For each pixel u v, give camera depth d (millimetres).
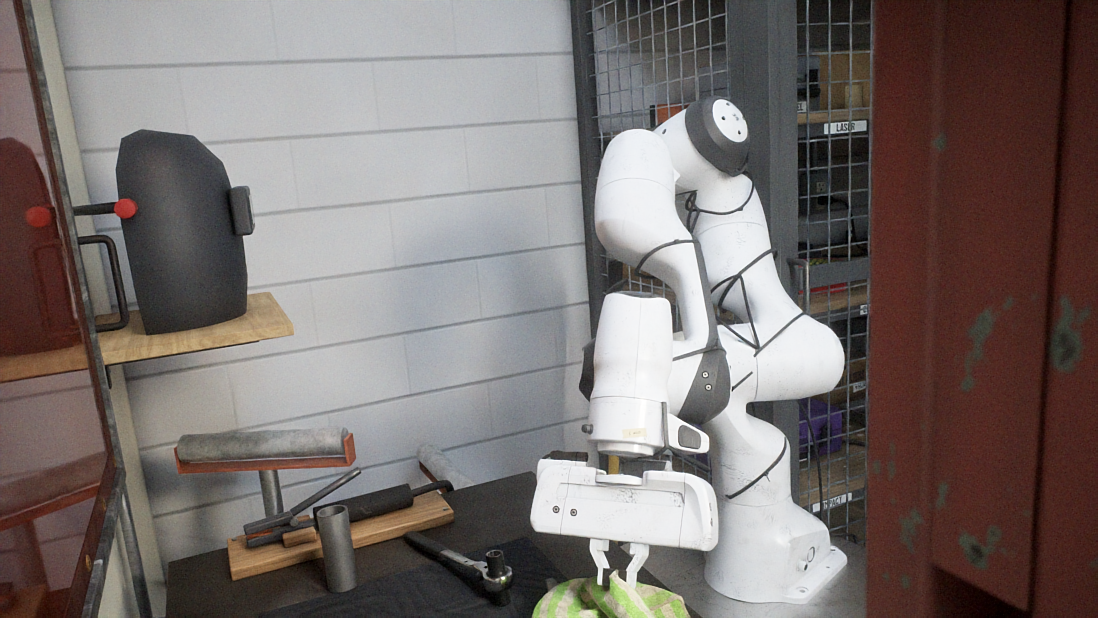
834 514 2216
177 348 1106
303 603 955
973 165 148
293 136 1715
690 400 912
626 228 1011
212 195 1183
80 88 1541
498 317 1982
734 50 1389
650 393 826
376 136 1786
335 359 1833
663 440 824
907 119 159
